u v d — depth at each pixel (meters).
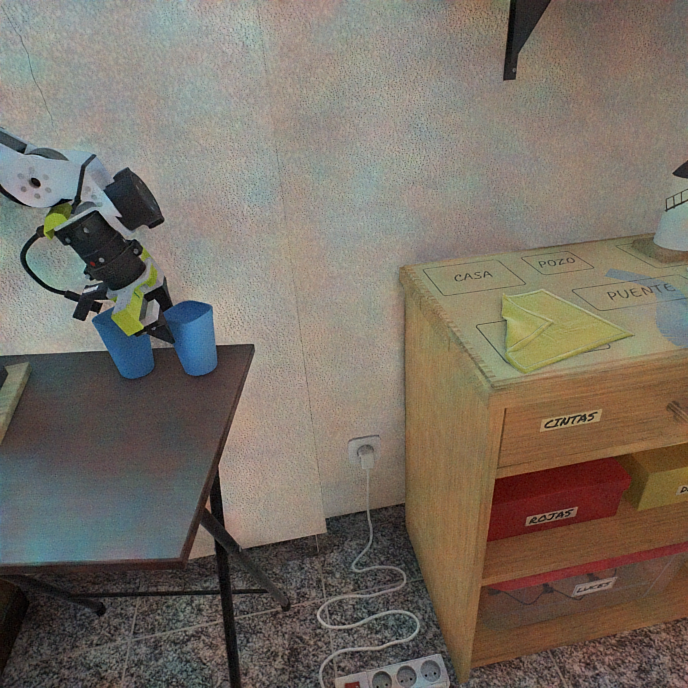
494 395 0.604
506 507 0.846
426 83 0.813
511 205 0.951
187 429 0.633
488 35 0.793
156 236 0.815
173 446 0.607
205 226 0.821
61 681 1.071
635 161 0.951
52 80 0.682
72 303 0.847
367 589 1.208
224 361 0.766
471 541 0.796
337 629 1.130
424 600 1.175
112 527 0.507
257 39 0.702
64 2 0.643
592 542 0.882
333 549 1.293
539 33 0.805
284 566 1.276
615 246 0.953
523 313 0.738
